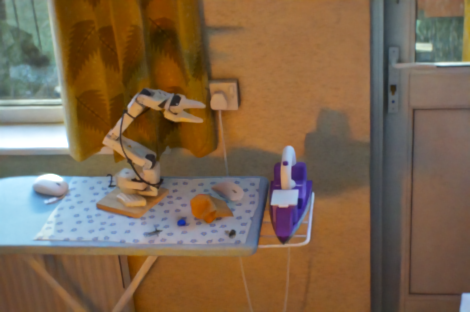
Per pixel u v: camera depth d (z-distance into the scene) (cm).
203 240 218.0
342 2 239.3
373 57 263.5
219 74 253.9
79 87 252.6
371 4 256.0
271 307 290.9
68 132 259.9
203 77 248.3
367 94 251.0
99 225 228.3
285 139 261.1
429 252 302.9
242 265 284.4
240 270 285.5
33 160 275.7
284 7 242.0
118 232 224.4
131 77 247.5
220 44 249.5
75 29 246.0
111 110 251.0
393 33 266.0
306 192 235.5
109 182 249.2
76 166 274.7
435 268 305.6
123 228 226.0
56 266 281.9
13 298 290.8
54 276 283.9
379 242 293.8
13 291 289.4
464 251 300.9
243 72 252.7
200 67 246.1
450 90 272.3
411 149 284.5
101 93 258.0
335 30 243.3
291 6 241.6
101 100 259.0
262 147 263.3
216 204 229.1
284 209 218.9
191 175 271.0
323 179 265.8
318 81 251.0
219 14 245.3
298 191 229.7
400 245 300.9
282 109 256.6
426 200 293.5
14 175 279.2
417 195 293.0
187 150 267.0
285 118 257.8
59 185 245.1
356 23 241.6
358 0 238.5
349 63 247.3
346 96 252.1
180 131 261.2
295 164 237.0
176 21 239.9
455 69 269.7
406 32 265.3
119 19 237.6
